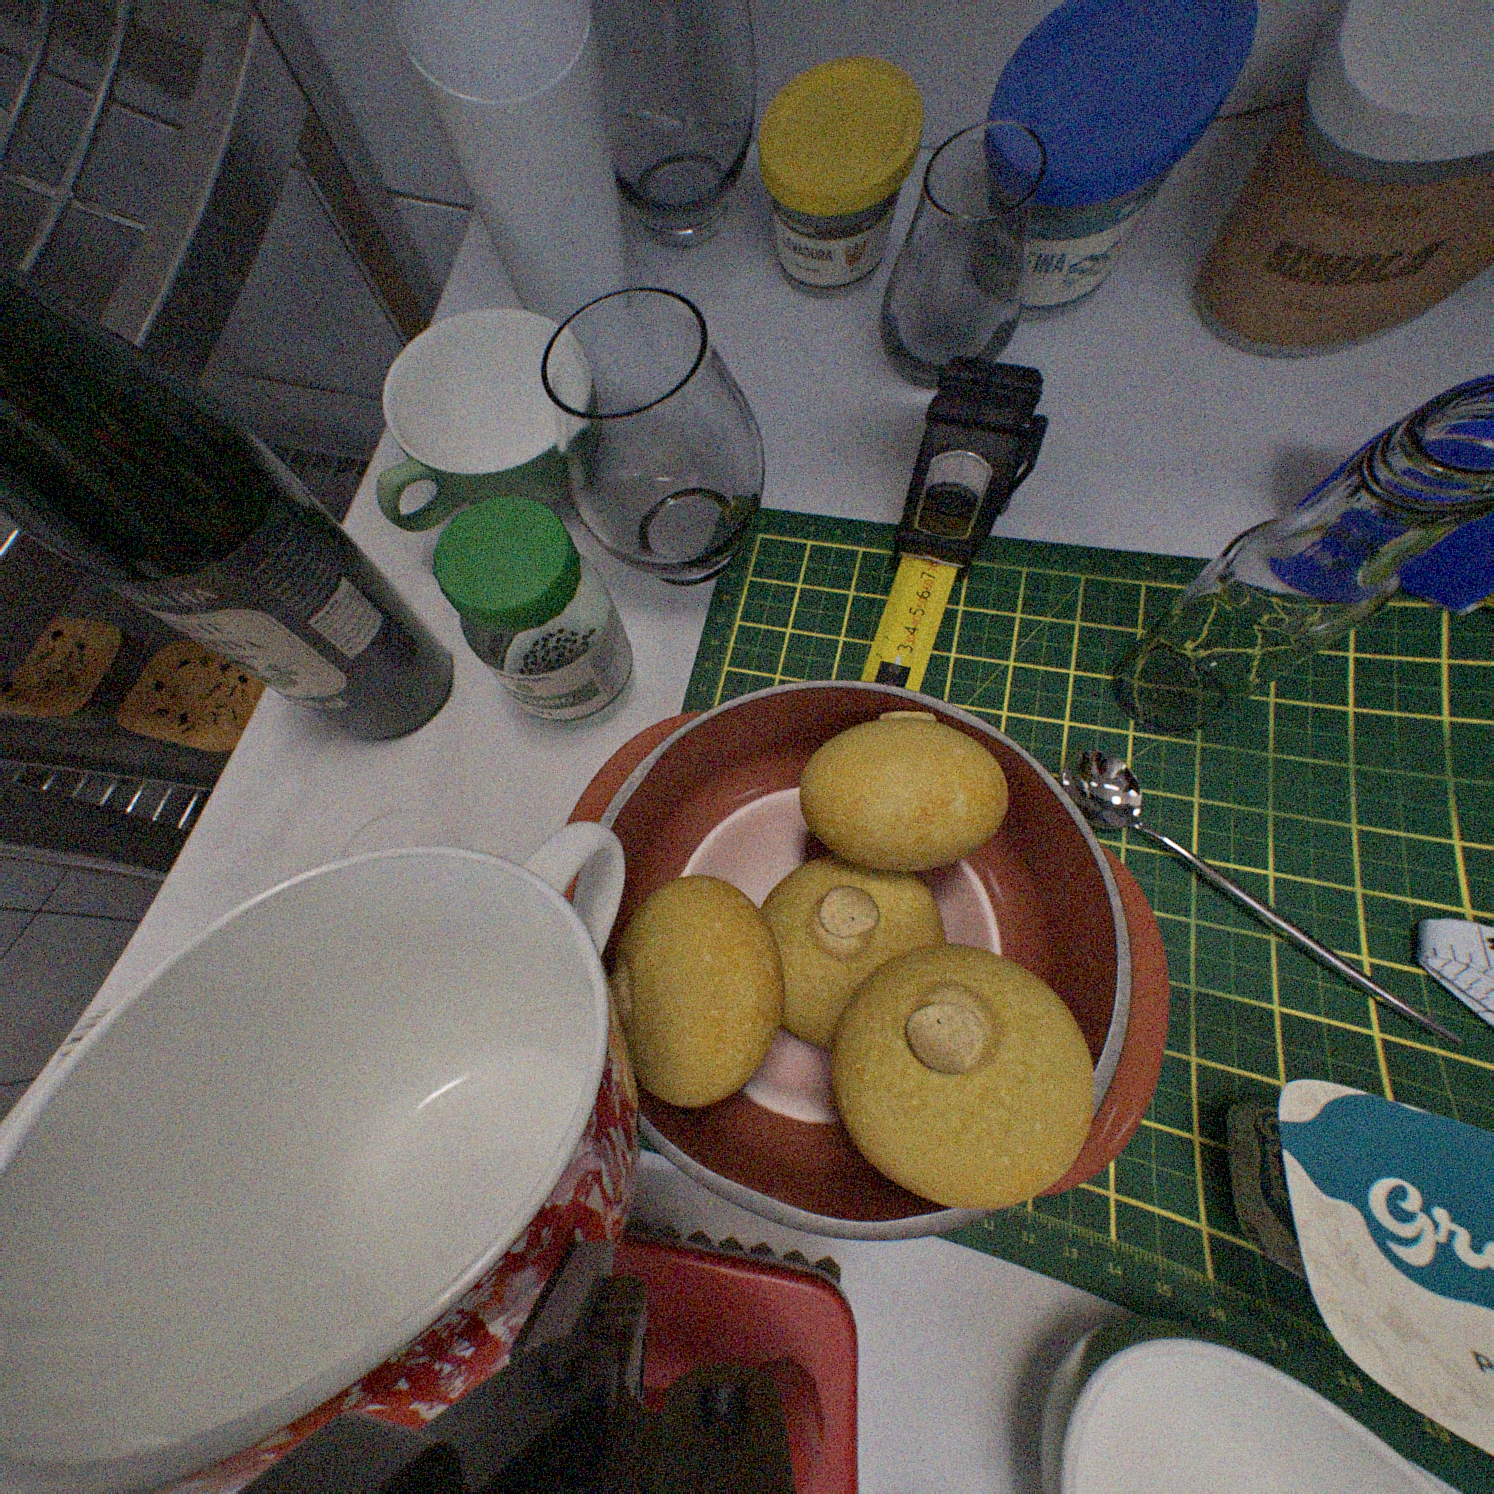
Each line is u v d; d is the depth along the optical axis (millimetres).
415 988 193
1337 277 363
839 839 248
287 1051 174
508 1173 196
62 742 758
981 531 331
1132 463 385
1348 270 360
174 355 452
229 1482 111
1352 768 322
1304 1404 233
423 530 369
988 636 356
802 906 263
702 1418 81
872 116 396
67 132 664
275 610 267
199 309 464
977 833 240
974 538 338
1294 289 371
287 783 363
